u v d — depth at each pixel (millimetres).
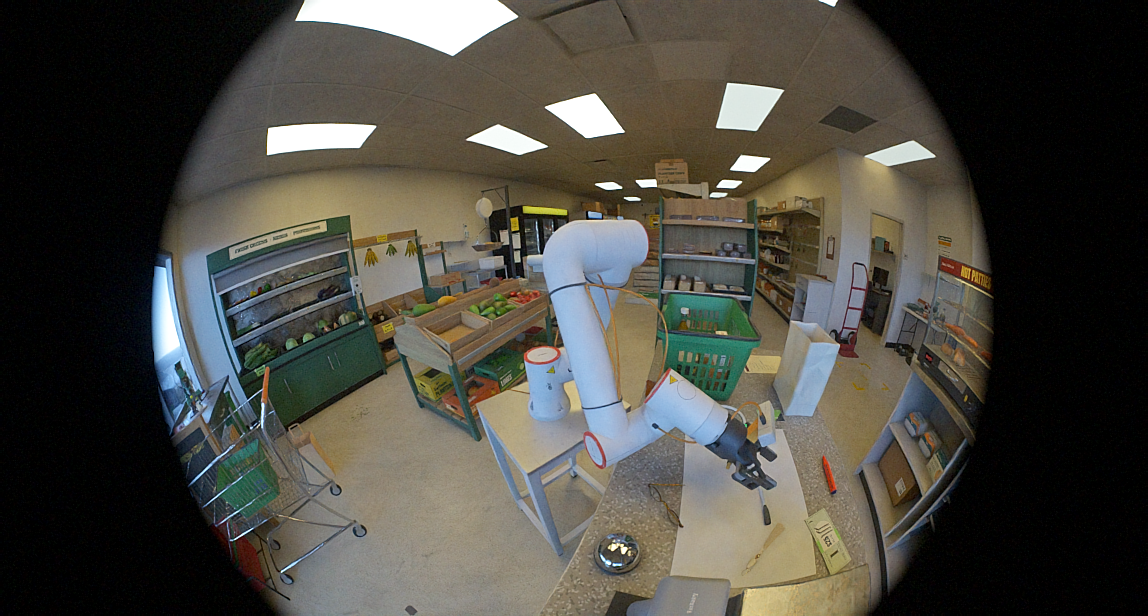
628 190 7847
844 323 1979
